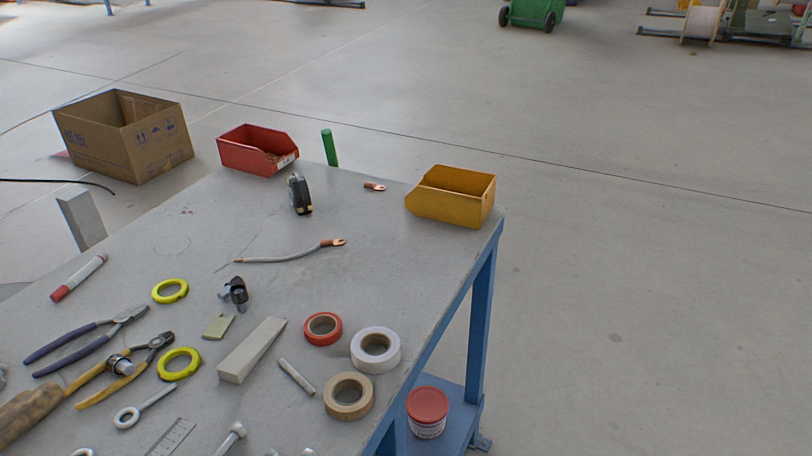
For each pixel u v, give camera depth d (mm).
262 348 766
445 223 1045
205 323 826
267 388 721
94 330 818
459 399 1427
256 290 889
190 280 914
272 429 668
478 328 1252
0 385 722
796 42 4343
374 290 883
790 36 4552
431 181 1123
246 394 713
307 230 1033
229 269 937
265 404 699
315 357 765
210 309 853
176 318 837
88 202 2082
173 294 884
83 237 2099
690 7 4515
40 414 673
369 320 825
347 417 670
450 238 1003
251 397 709
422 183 1114
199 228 1046
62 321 836
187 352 770
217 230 1039
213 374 742
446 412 1292
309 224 1051
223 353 774
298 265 943
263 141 1290
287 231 1032
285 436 659
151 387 726
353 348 745
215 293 885
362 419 678
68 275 931
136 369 738
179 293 872
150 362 757
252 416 684
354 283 899
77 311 854
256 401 703
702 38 4907
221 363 731
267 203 1120
